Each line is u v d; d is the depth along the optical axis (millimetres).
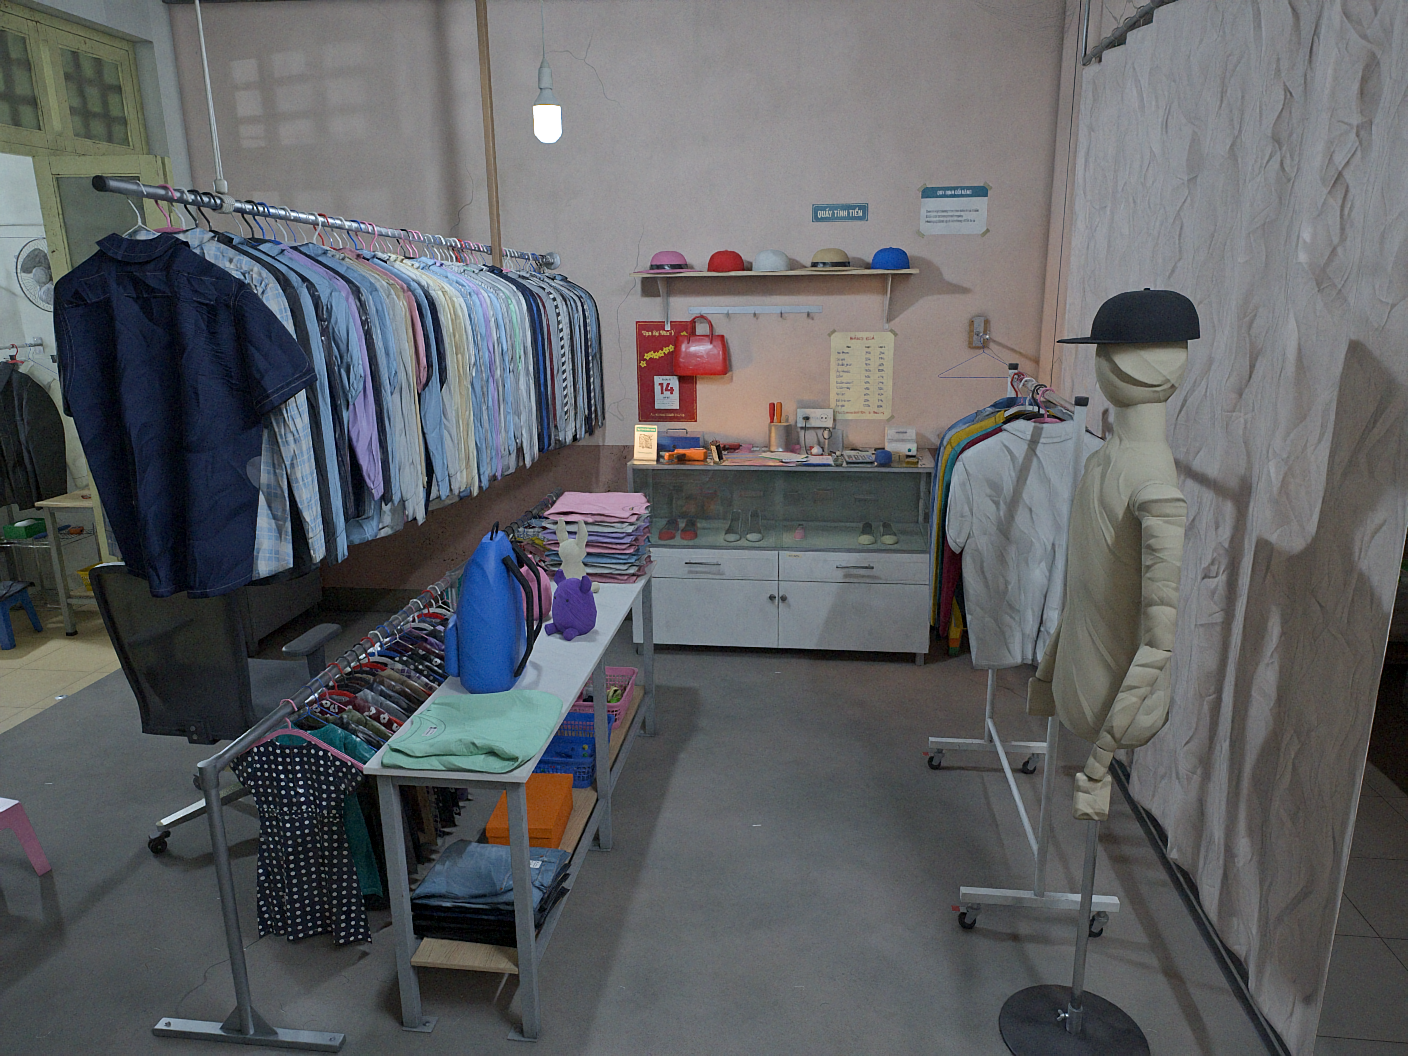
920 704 4173
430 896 2386
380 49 4661
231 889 2269
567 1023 2415
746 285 4720
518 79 4615
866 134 4480
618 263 4772
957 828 3239
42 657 4832
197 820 3349
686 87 4528
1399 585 4330
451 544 5264
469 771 2180
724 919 2797
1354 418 1711
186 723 3003
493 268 3698
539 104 2932
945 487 2989
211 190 4941
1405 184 1574
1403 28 1586
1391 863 3017
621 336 4861
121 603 2903
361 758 2623
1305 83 1971
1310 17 1950
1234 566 2257
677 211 4674
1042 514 2794
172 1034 2384
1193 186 2559
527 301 3705
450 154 4743
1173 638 1826
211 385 1989
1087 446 2727
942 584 2999
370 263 2644
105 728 4051
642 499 3726
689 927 2765
